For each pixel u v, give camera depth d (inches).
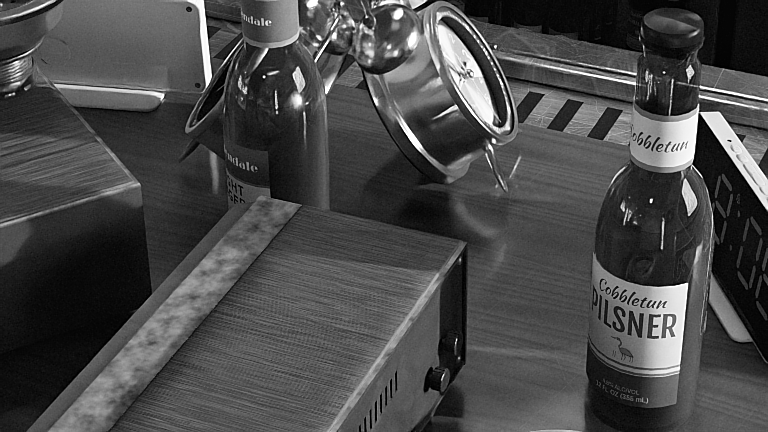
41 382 38.92
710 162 41.64
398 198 44.99
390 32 42.25
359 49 42.68
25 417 37.92
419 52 43.04
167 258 42.88
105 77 49.45
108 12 48.05
